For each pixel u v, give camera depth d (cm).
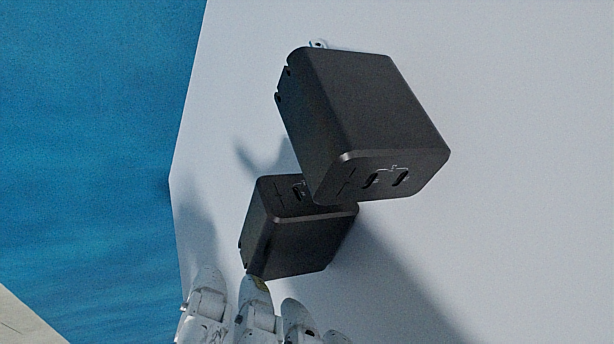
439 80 14.2
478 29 12.6
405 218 16.2
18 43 51.2
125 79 62.0
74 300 190.9
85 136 73.0
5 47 51.3
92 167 83.6
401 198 16.4
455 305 14.1
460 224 13.7
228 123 38.7
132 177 91.9
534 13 11.0
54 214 99.6
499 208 12.3
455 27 13.4
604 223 9.7
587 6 9.8
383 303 17.9
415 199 15.7
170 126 76.8
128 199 102.3
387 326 17.7
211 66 43.4
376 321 18.5
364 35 18.1
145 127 75.1
